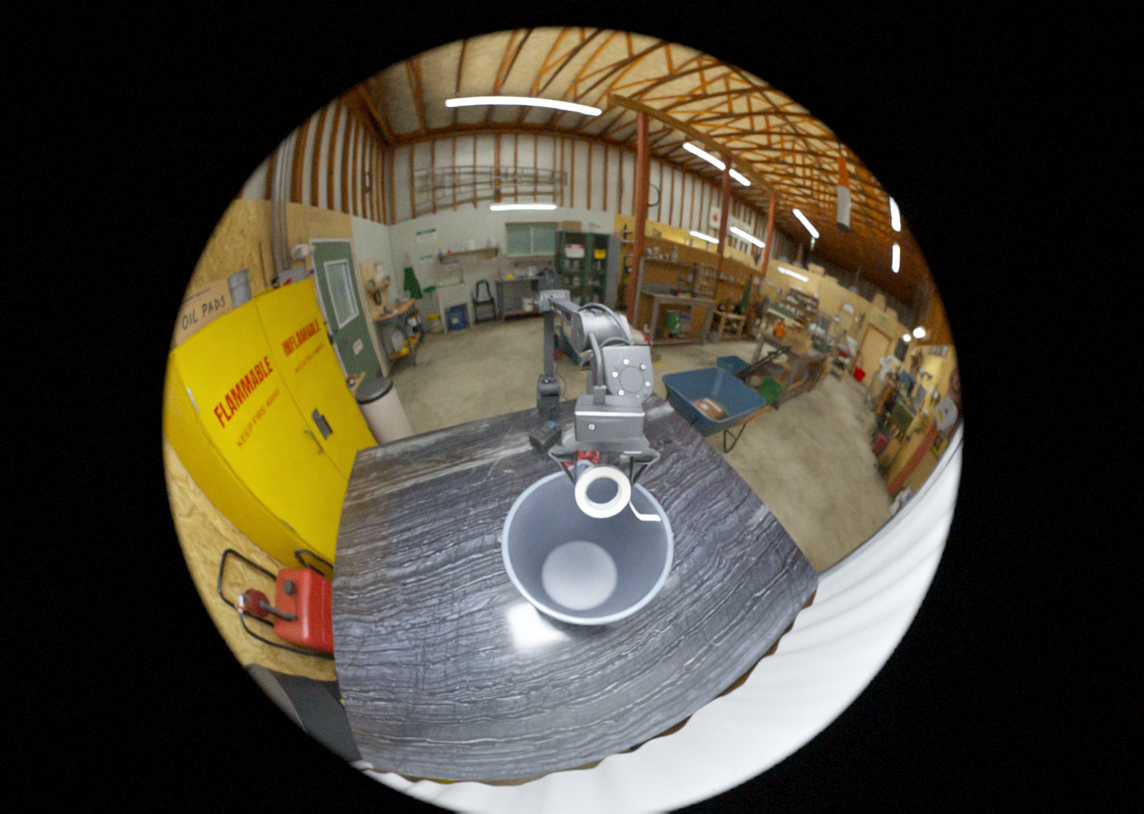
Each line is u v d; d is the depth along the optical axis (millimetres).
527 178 3272
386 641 376
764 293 7145
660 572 355
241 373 352
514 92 1334
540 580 558
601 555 624
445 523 688
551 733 253
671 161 3524
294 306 656
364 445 1405
